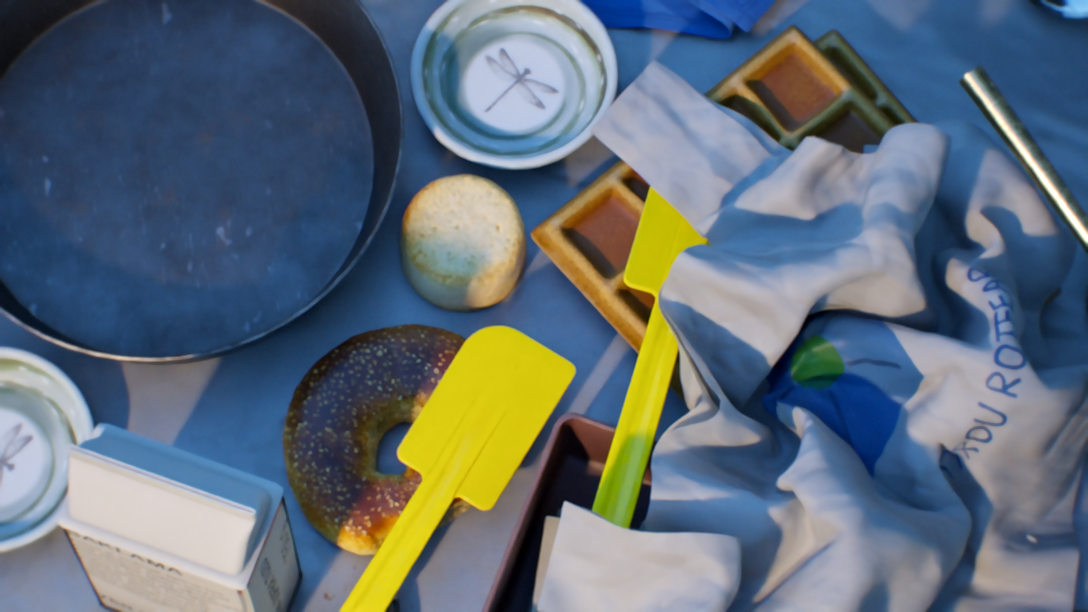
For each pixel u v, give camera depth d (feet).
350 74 4.376
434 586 4.110
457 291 4.187
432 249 4.184
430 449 4.075
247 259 4.272
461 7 4.366
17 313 4.145
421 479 4.085
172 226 4.290
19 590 4.100
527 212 4.318
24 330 4.242
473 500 4.063
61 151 4.332
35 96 4.364
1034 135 4.374
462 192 4.215
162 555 3.689
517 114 4.344
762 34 4.429
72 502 3.684
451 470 4.069
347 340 4.164
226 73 4.381
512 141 4.323
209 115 4.355
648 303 4.176
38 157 4.328
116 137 4.341
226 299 4.249
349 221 4.296
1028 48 4.427
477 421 4.088
